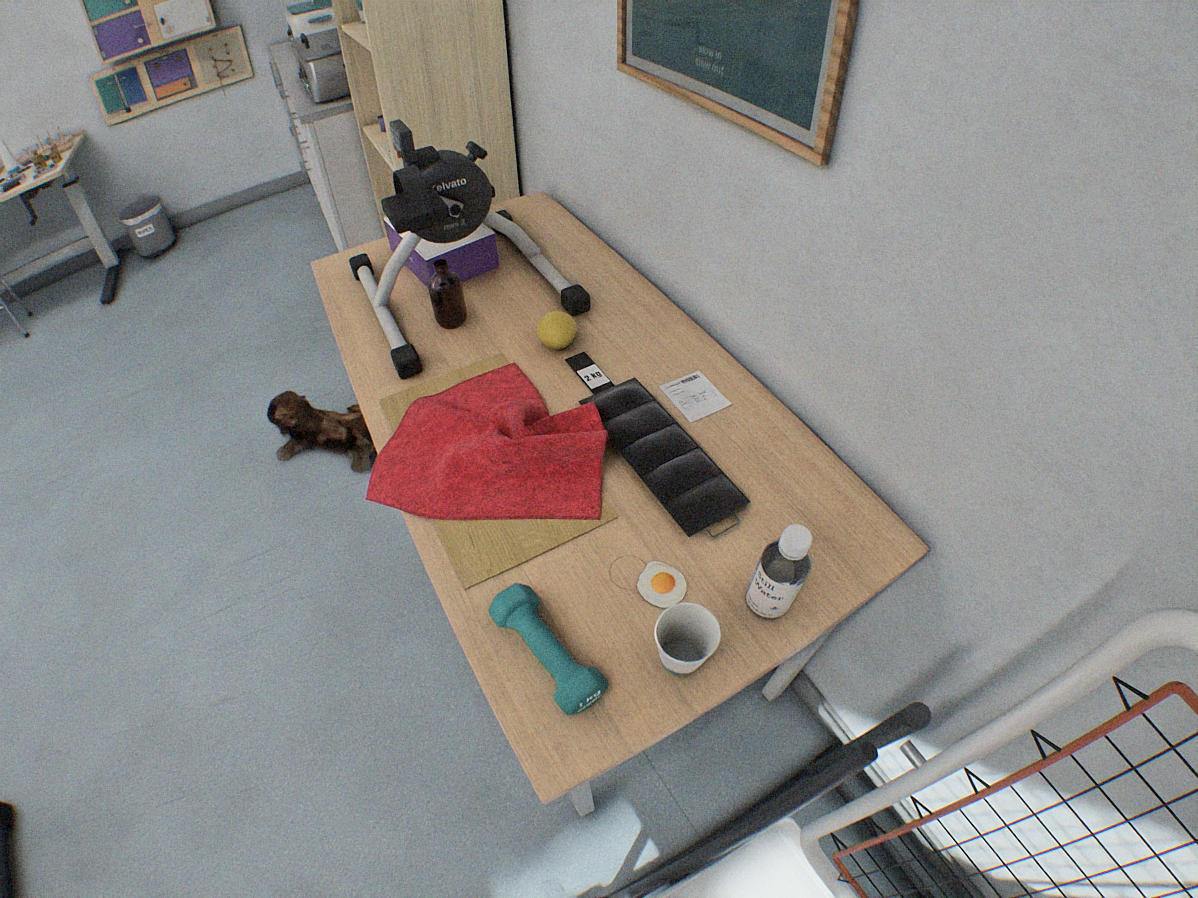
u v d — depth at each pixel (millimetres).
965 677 816
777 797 1144
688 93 869
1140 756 539
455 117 1441
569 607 746
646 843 1114
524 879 1059
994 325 595
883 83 591
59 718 1192
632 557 796
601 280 1235
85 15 1970
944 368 682
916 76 551
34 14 1894
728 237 969
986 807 841
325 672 1372
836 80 627
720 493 835
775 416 970
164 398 2057
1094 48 377
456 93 1398
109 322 2431
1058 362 537
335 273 1281
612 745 624
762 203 862
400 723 1294
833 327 835
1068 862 679
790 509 845
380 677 1372
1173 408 433
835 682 1184
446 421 921
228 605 1483
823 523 826
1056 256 498
